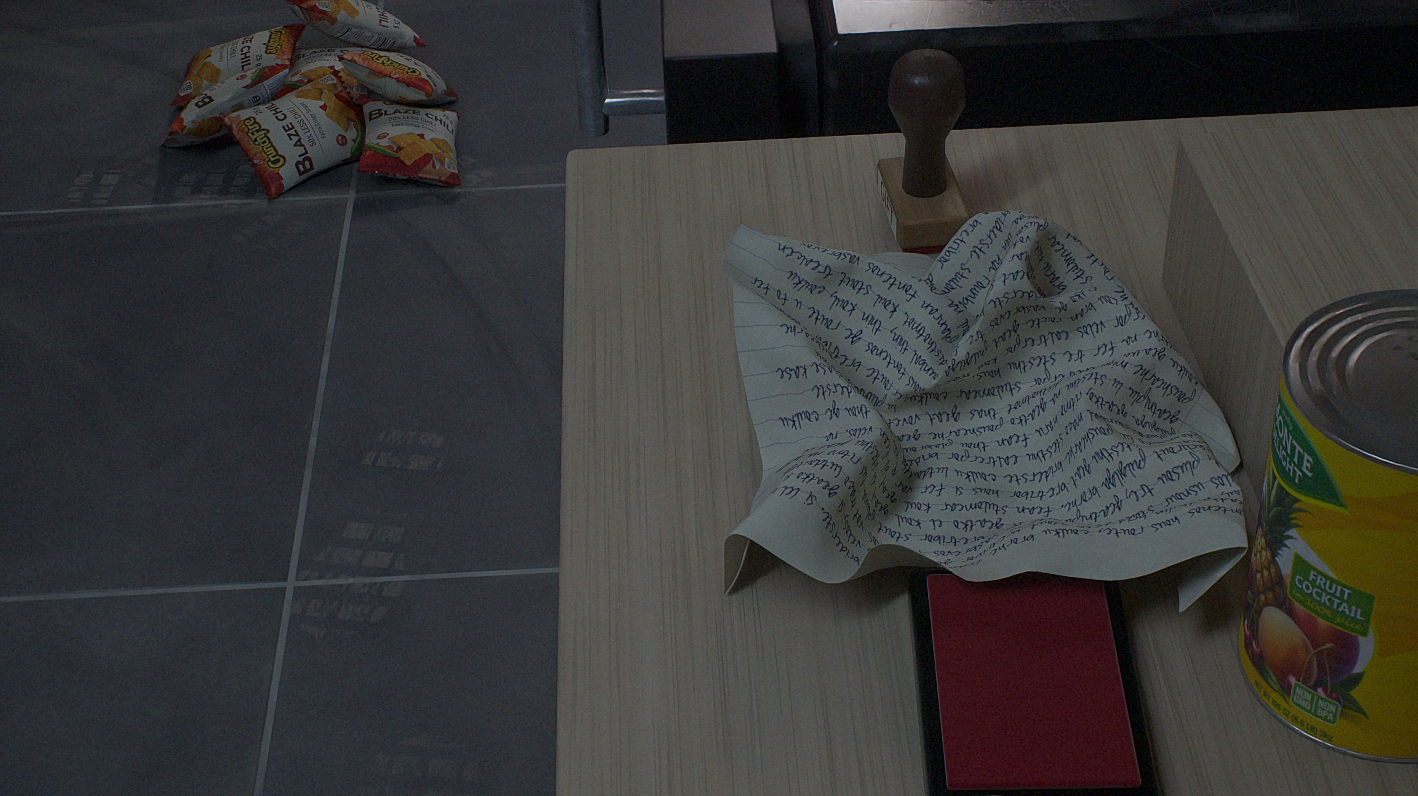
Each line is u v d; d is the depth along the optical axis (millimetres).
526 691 1804
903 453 681
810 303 704
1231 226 682
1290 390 551
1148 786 568
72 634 1875
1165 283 755
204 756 1760
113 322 2228
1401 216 683
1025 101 882
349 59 2406
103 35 2700
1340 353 563
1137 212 796
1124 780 567
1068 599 620
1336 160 709
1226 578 645
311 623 1876
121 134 2515
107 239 2347
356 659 1840
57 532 1979
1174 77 878
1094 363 690
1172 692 610
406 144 2383
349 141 2433
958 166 824
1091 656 602
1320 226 680
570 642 633
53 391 2142
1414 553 542
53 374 2163
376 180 2421
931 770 575
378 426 2082
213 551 1952
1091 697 590
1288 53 873
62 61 2653
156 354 2184
